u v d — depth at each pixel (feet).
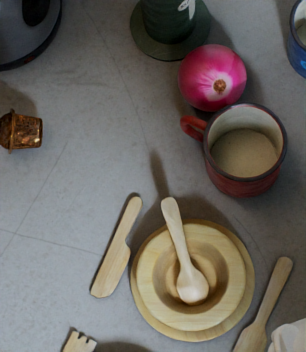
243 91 3.652
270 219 3.512
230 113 3.408
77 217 3.559
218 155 3.576
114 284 3.463
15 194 3.597
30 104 3.691
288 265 3.440
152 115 3.648
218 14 3.743
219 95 3.459
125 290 3.475
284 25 3.714
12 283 3.507
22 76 3.724
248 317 3.422
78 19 3.774
